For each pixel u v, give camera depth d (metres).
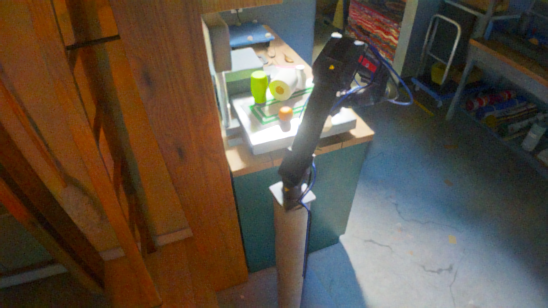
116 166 1.252
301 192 0.878
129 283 1.706
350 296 1.634
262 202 1.347
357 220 2.003
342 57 0.729
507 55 2.062
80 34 0.946
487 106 2.485
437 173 2.297
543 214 1.964
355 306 1.593
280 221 0.926
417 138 2.610
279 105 1.308
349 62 0.688
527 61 1.999
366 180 2.264
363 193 2.172
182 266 1.788
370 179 2.270
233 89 1.422
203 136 0.955
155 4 0.667
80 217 1.361
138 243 1.806
